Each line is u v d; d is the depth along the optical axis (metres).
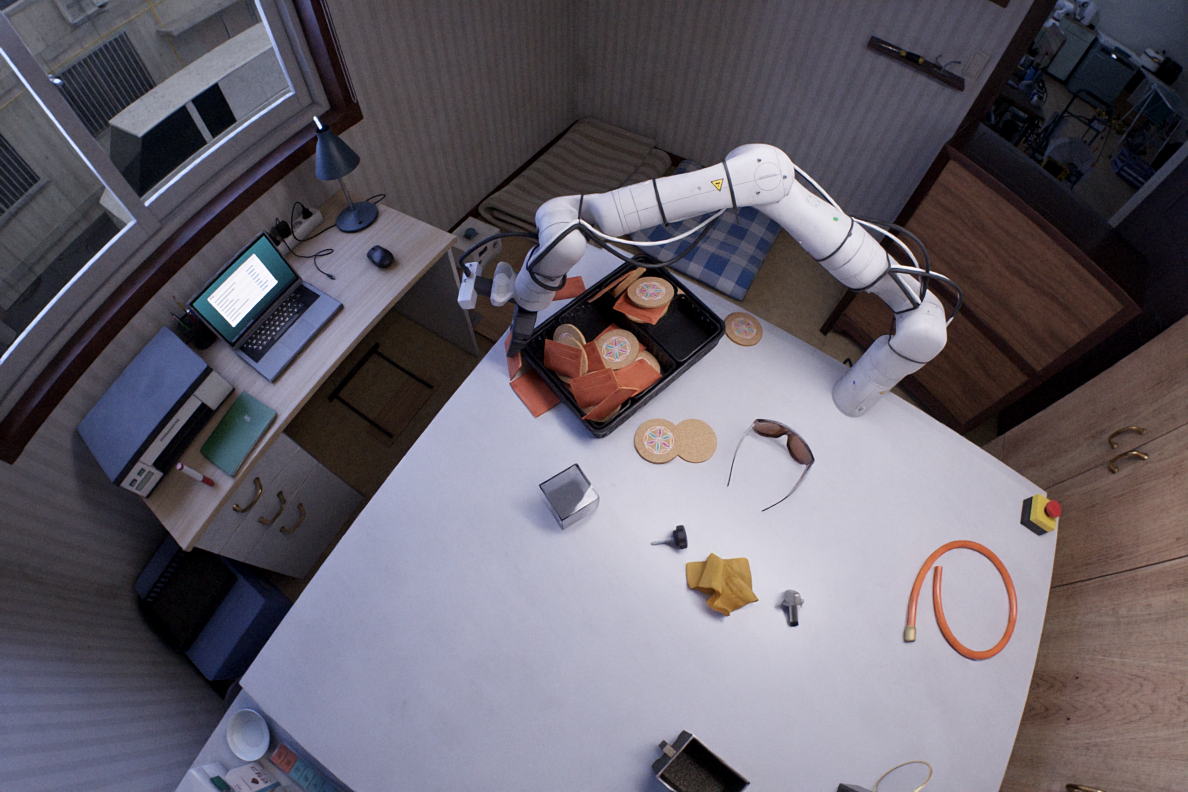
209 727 1.178
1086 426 1.056
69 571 1.183
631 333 0.997
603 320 1.046
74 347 1.005
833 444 0.965
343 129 1.461
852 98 1.824
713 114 2.306
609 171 2.508
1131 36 3.541
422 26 1.468
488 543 0.871
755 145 0.610
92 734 0.775
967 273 1.426
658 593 0.836
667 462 0.945
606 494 0.915
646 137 2.661
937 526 0.884
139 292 1.101
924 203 1.413
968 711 0.715
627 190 0.663
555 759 0.709
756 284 2.319
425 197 2.054
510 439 0.961
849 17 1.542
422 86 1.654
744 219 2.376
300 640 0.777
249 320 1.257
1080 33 3.792
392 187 1.841
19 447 0.913
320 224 1.491
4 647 0.740
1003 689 0.727
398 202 1.922
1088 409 1.071
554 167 2.504
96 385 1.091
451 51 1.661
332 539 1.741
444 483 0.919
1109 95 3.981
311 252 1.433
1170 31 3.148
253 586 1.451
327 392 2.019
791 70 1.882
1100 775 0.544
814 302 2.283
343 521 1.709
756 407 1.000
